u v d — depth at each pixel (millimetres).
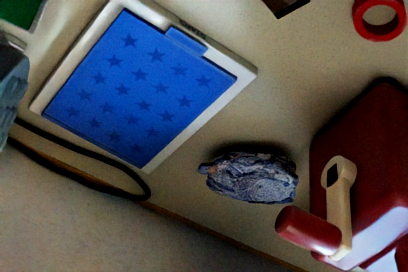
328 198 544
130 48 582
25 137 712
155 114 639
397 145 529
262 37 580
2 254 654
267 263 854
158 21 563
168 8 567
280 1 476
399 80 598
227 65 592
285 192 653
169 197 762
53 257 687
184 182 739
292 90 622
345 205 523
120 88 619
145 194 762
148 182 746
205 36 580
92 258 714
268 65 603
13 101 78
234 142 683
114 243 742
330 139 619
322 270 845
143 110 637
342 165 547
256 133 670
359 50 578
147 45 577
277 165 645
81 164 735
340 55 585
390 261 555
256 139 676
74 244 711
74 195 750
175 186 746
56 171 740
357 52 580
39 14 571
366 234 528
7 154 730
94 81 616
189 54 580
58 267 683
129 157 690
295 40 578
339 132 610
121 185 755
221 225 792
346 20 556
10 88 68
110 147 682
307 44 580
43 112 654
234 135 675
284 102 634
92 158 725
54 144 715
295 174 649
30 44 613
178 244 792
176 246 789
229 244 838
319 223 489
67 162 735
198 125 652
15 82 68
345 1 541
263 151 682
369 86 607
